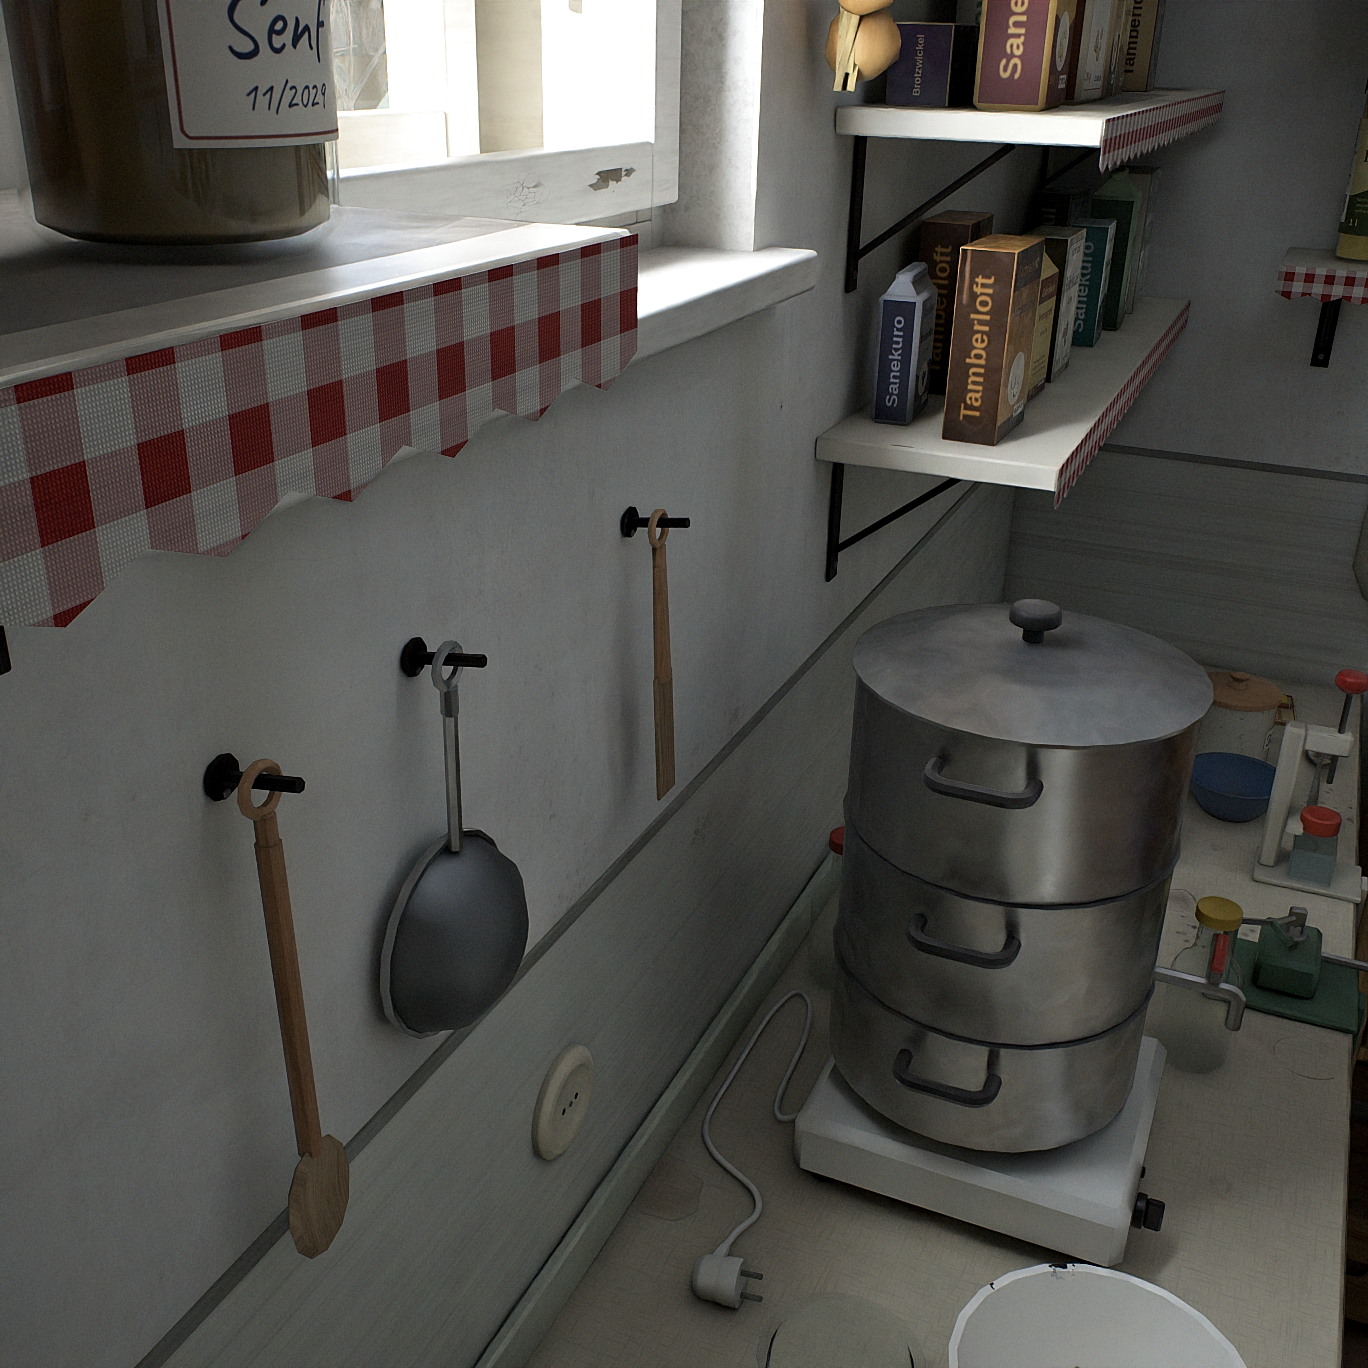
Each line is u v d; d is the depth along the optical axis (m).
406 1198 0.866
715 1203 1.209
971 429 1.302
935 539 1.846
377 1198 0.834
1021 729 0.993
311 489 0.302
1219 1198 1.229
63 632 0.538
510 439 0.814
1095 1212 1.120
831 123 1.203
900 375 1.339
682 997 1.266
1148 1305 1.047
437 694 0.793
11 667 0.513
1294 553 2.172
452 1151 0.911
